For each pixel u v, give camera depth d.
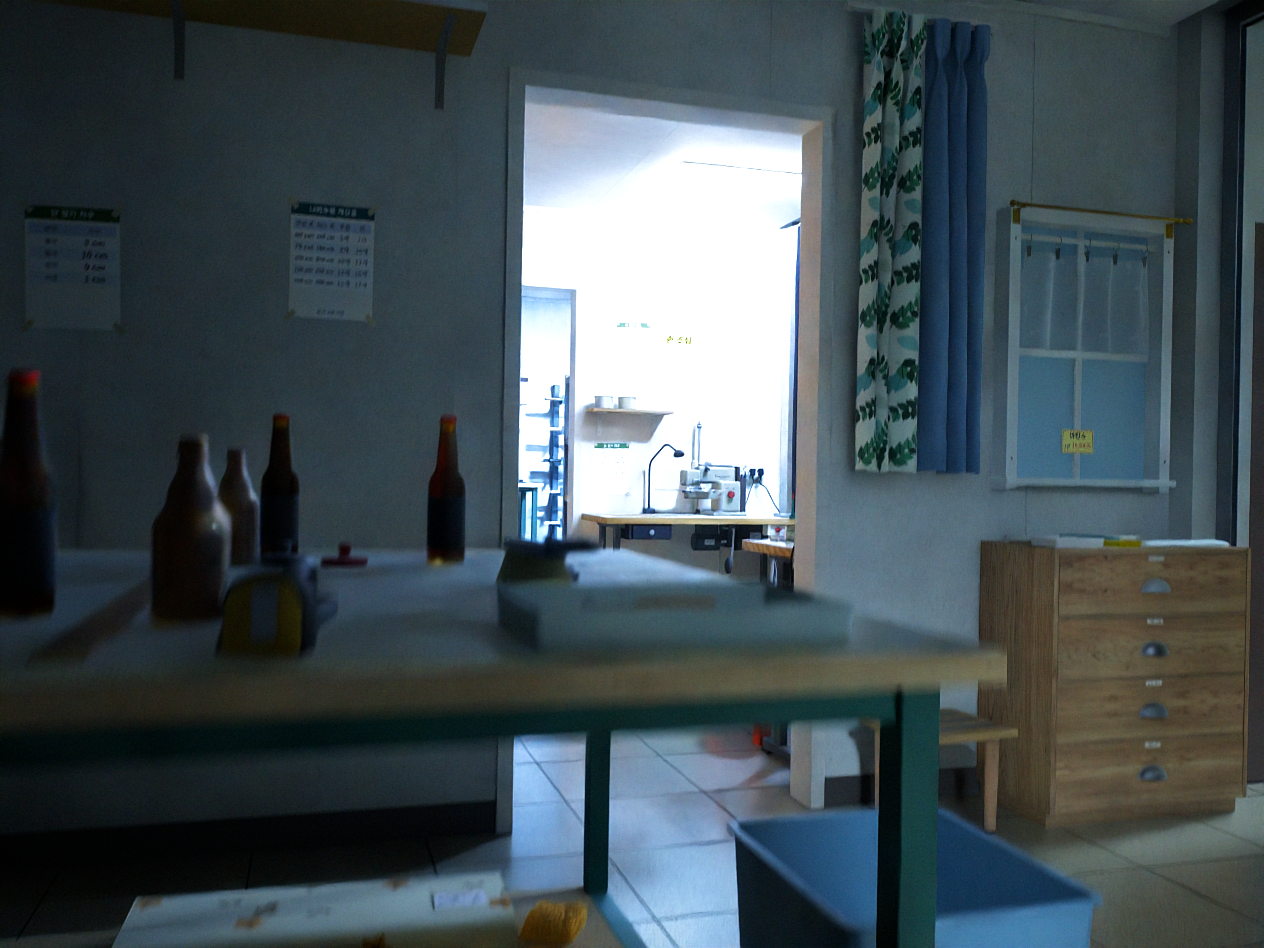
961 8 3.325
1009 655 3.202
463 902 1.781
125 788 2.662
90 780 2.640
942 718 3.085
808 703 0.939
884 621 1.117
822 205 3.182
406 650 0.885
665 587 1.131
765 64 3.139
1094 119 3.470
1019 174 3.391
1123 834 3.008
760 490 6.501
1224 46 3.493
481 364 2.907
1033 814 3.100
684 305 6.352
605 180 5.506
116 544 2.652
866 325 3.111
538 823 3.013
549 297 9.215
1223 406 3.476
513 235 2.917
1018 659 3.161
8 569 1.010
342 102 2.798
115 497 2.650
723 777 3.505
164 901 1.768
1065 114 3.438
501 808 2.921
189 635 0.943
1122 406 3.504
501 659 0.846
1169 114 3.555
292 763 2.776
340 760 2.810
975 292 3.204
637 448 6.275
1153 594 3.113
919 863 0.963
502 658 0.855
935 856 0.967
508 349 2.916
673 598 1.090
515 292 2.920
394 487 2.844
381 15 2.637
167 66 2.676
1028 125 3.399
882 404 3.126
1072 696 3.035
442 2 2.571
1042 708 3.054
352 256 2.807
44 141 2.599
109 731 0.779
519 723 0.865
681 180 5.481
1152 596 3.112
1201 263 3.474
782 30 3.153
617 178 5.465
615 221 6.226
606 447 6.221
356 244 2.810
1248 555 3.211
